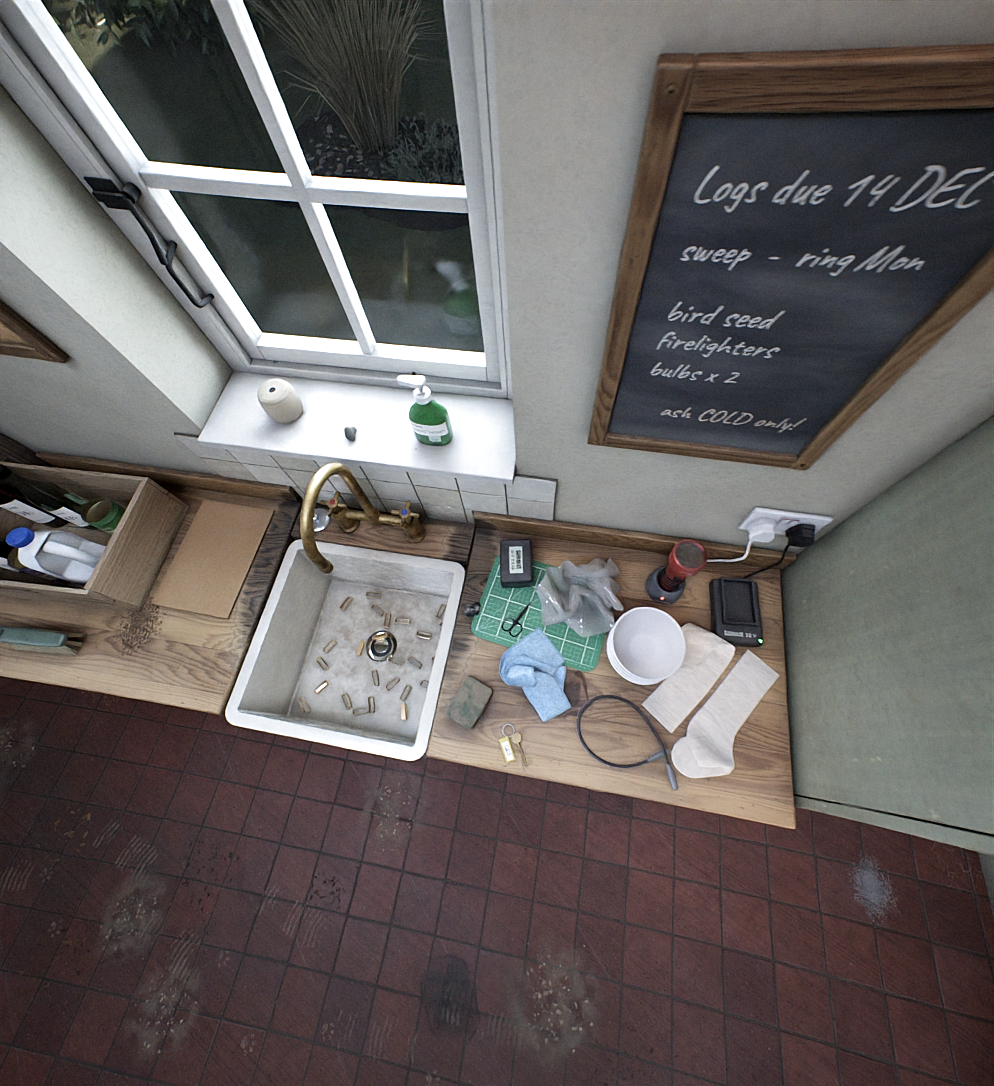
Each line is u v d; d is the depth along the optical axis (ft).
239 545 3.925
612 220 1.562
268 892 5.436
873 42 1.133
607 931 5.132
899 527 2.447
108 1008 5.127
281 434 3.268
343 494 3.841
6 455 4.013
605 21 1.164
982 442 2.048
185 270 2.809
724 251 1.558
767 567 3.470
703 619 3.502
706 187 1.403
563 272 1.761
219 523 4.020
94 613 3.763
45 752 6.193
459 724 3.291
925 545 2.262
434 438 3.067
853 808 2.510
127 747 6.160
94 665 3.591
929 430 2.160
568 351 2.106
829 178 1.339
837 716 2.725
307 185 2.271
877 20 1.104
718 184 1.391
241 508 4.070
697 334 1.867
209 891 5.474
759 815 2.979
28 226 2.223
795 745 3.113
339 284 2.736
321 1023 4.962
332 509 3.630
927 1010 4.803
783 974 4.936
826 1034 4.759
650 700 3.282
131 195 2.392
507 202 1.568
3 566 3.720
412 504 3.789
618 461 2.805
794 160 1.315
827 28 1.123
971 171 1.287
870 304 1.641
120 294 2.649
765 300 1.689
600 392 2.220
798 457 2.400
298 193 2.296
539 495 3.296
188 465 3.914
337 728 3.816
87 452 4.035
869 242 1.468
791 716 3.211
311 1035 4.932
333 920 5.297
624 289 1.714
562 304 1.889
